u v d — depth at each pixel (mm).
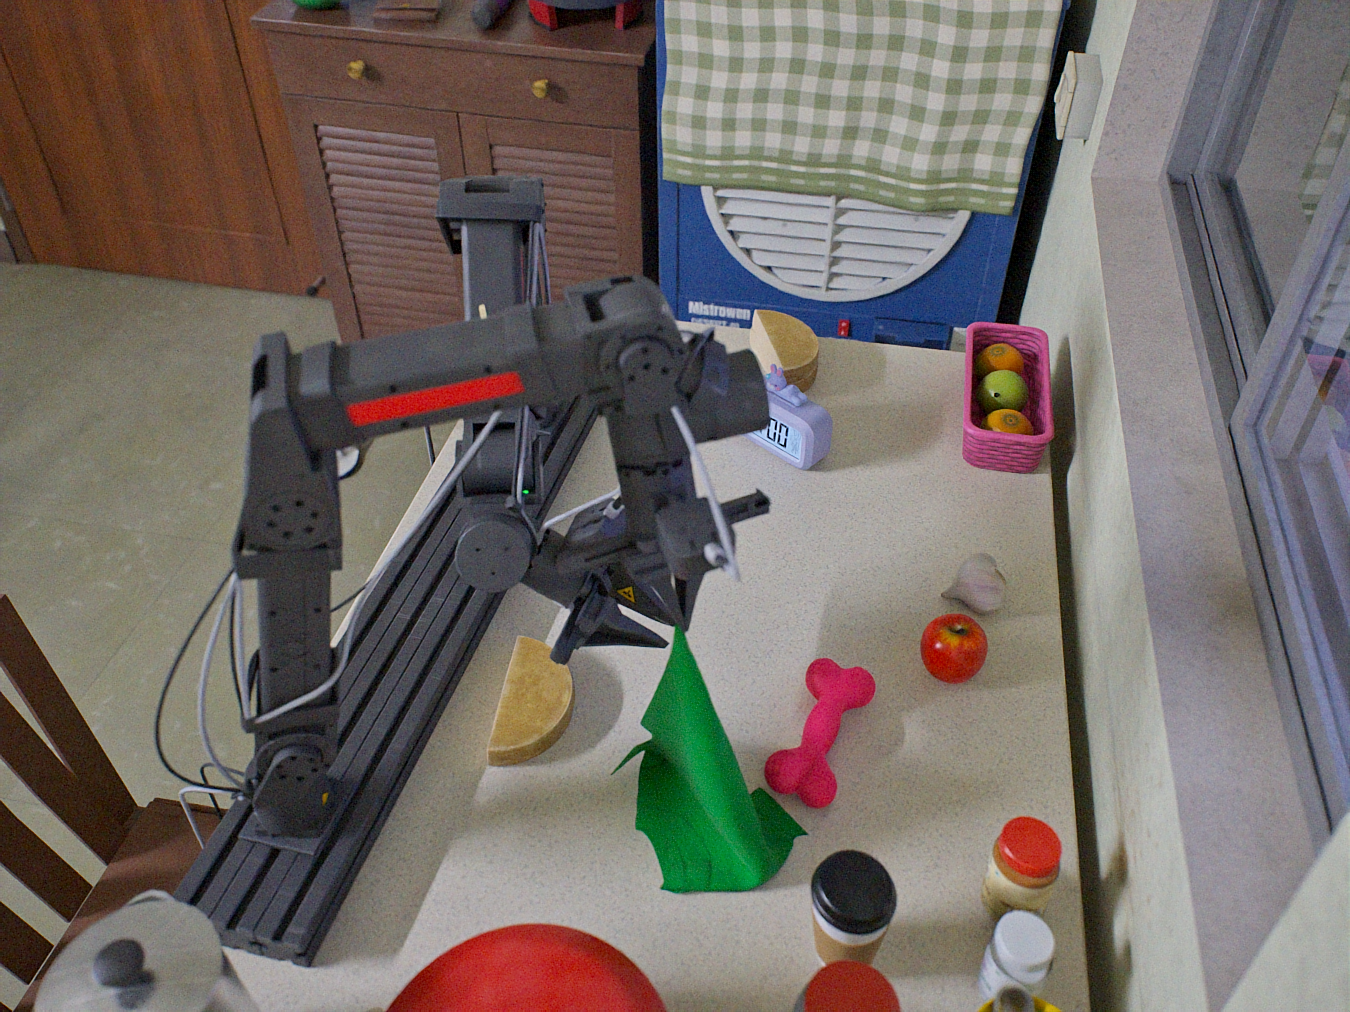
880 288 2093
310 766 928
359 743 1075
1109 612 1124
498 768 1101
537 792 1081
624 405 793
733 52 1873
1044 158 2117
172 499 2497
